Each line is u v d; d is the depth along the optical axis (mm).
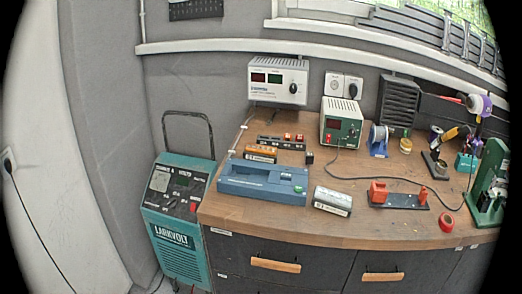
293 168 692
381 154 778
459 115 749
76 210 895
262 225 565
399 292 592
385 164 747
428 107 792
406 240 486
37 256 599
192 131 1283
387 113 907
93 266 988
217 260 691
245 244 627
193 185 1078
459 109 739
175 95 1219
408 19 833
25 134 572
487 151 462
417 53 835
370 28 909
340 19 1023
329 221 566
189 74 1152
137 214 1245
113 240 1163
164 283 1394
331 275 608
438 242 464
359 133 782
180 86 1190
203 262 1090
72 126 860
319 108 1068
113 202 1034
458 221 488
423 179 666
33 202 615
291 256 607
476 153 692
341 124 787
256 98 944
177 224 1015
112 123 1003
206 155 1325
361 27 920
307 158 729
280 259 621
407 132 849
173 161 1164
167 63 1154
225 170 686
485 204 451
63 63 737
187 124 1273
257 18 971
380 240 503
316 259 592
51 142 730
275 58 982
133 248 1198
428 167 705
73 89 776
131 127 1157
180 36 1080
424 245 479
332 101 868
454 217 505
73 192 878
